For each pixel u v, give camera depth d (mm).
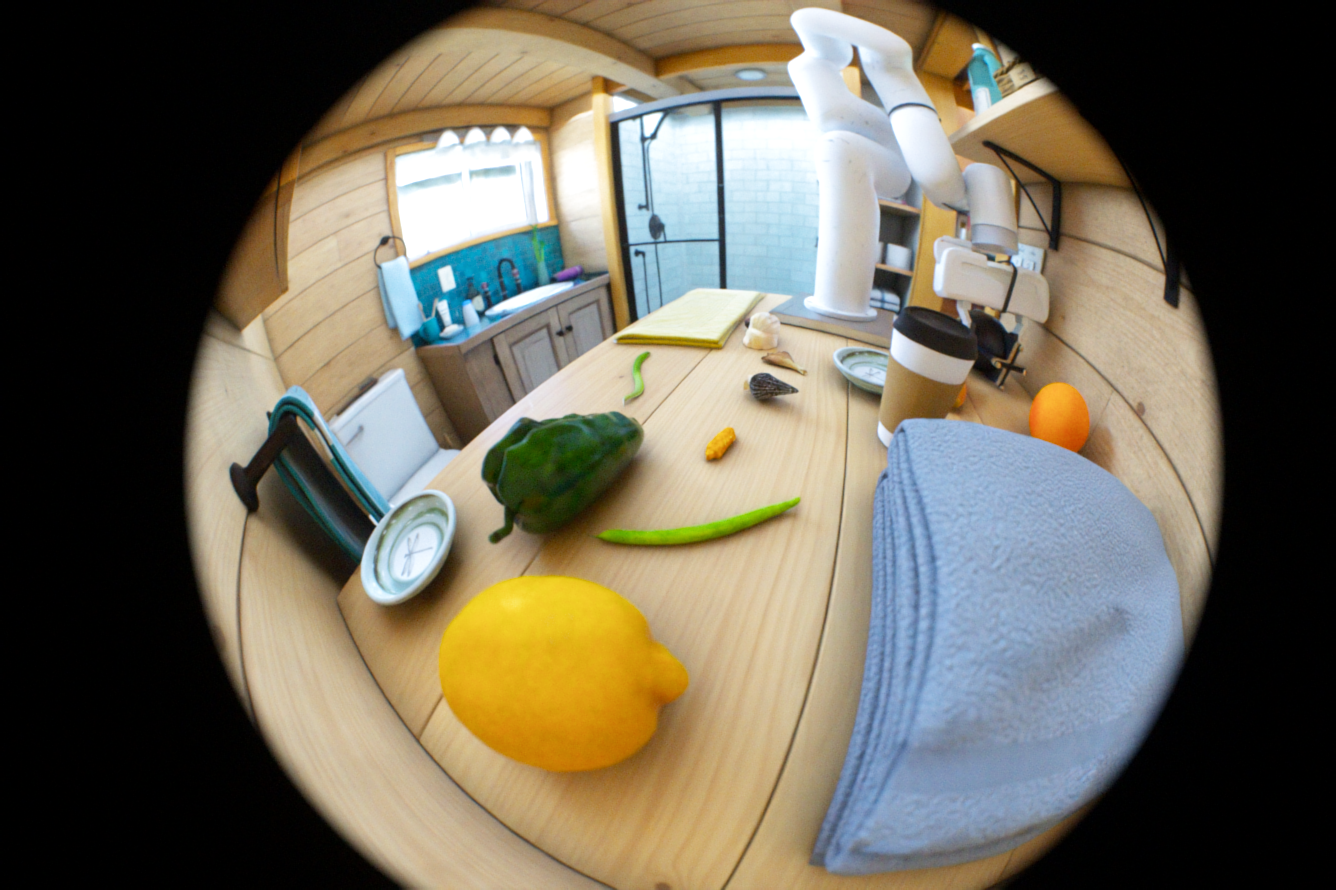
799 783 82
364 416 696
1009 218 185
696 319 443
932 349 155
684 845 62
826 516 186
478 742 86
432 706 93
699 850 60
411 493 820
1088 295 141
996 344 296
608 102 761
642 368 344
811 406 276
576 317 1351
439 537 167
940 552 86
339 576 166
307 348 442
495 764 80
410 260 795
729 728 104
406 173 518
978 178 181
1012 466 105
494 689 60
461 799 56
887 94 173
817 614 142
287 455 98
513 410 297
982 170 167
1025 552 71
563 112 870
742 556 170
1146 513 61
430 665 111
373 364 775
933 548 95
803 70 192
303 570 95
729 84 843
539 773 82
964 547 81
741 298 530
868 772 67
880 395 291
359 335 667
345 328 591
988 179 169
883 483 175
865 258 368
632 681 76
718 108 734
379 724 60
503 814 60
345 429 624
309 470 154
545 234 1384
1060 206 122
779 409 273
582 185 1224
